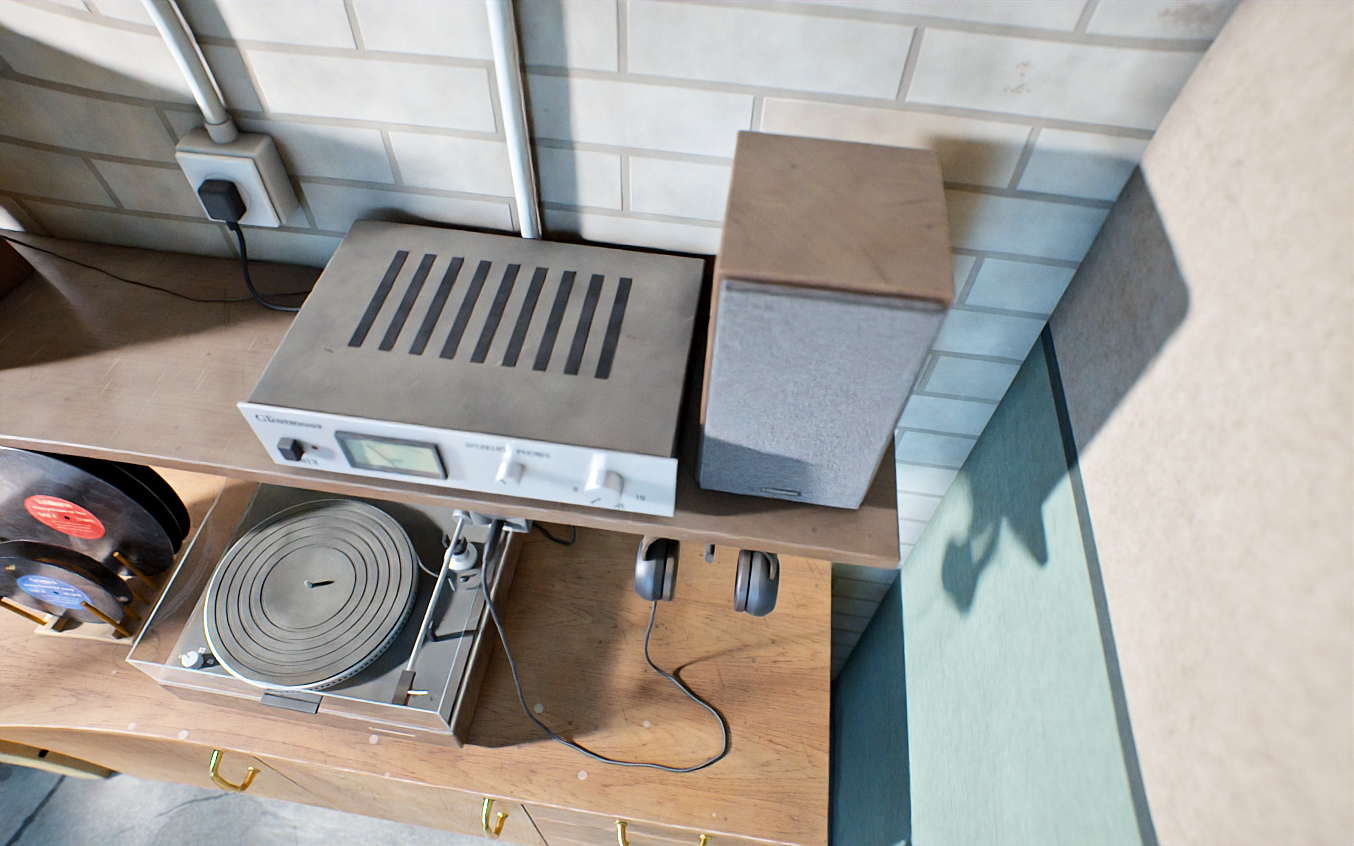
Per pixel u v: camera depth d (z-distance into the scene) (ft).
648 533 2.473
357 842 5.413
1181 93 2.090
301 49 2.353
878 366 1.924
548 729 3.593
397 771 3.511
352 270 2.601
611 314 2.513
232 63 2.423
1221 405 1.752
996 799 2.697
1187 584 1.792
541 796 3.469
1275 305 1.623
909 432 3.423
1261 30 1.839
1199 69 2.028
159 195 2.914
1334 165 1.554
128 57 2.467
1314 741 1.418
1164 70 2.057
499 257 2.662
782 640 3.938
